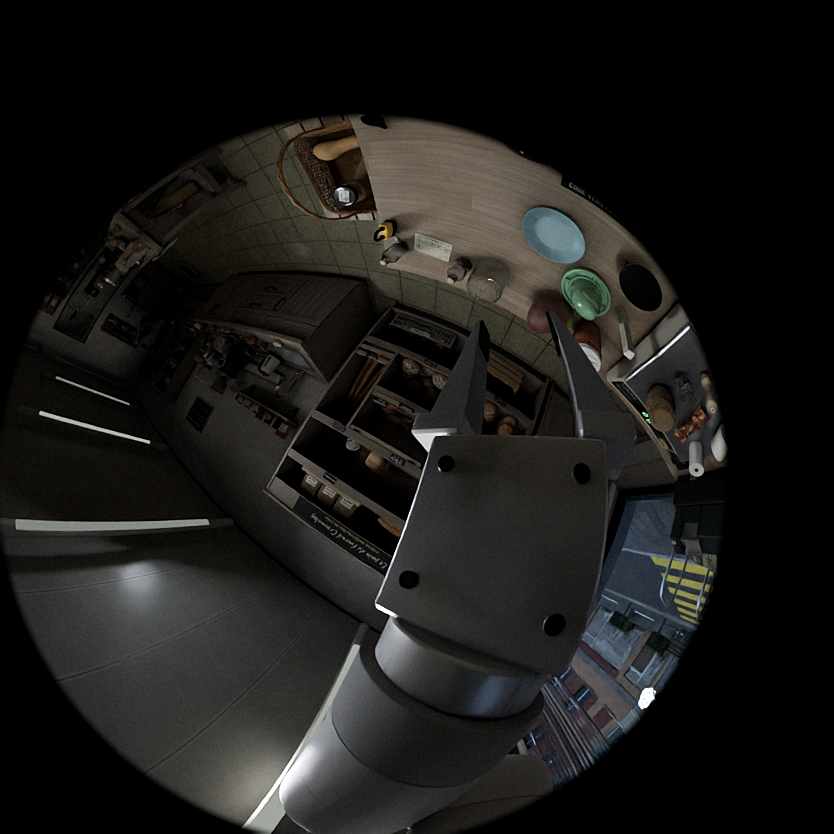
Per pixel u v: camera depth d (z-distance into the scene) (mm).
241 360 2108
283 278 1620
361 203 389
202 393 2416
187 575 1076
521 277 264
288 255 1414
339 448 1810
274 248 1331
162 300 1880
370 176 155
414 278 1237
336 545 1491
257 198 639
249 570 1584
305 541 1947
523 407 1644
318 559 1910
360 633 1355
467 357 110
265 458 2099
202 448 2307
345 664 1000
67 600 250
